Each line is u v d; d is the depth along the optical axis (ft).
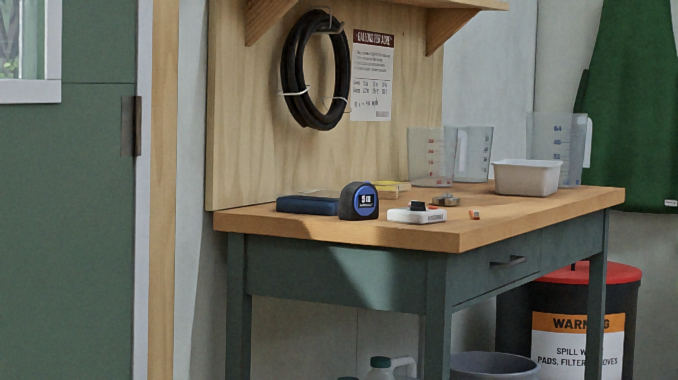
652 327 12.739
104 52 6.744
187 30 7.417
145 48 7.045
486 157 10.154
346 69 8.692
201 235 7.692
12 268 6.210
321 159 8.876
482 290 7.656
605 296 10.170
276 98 8.262
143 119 7.071
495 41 12.012
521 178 9.117
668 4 12.289
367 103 9.470
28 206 6.285
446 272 7.092
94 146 6.720
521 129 12.846
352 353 9.673
